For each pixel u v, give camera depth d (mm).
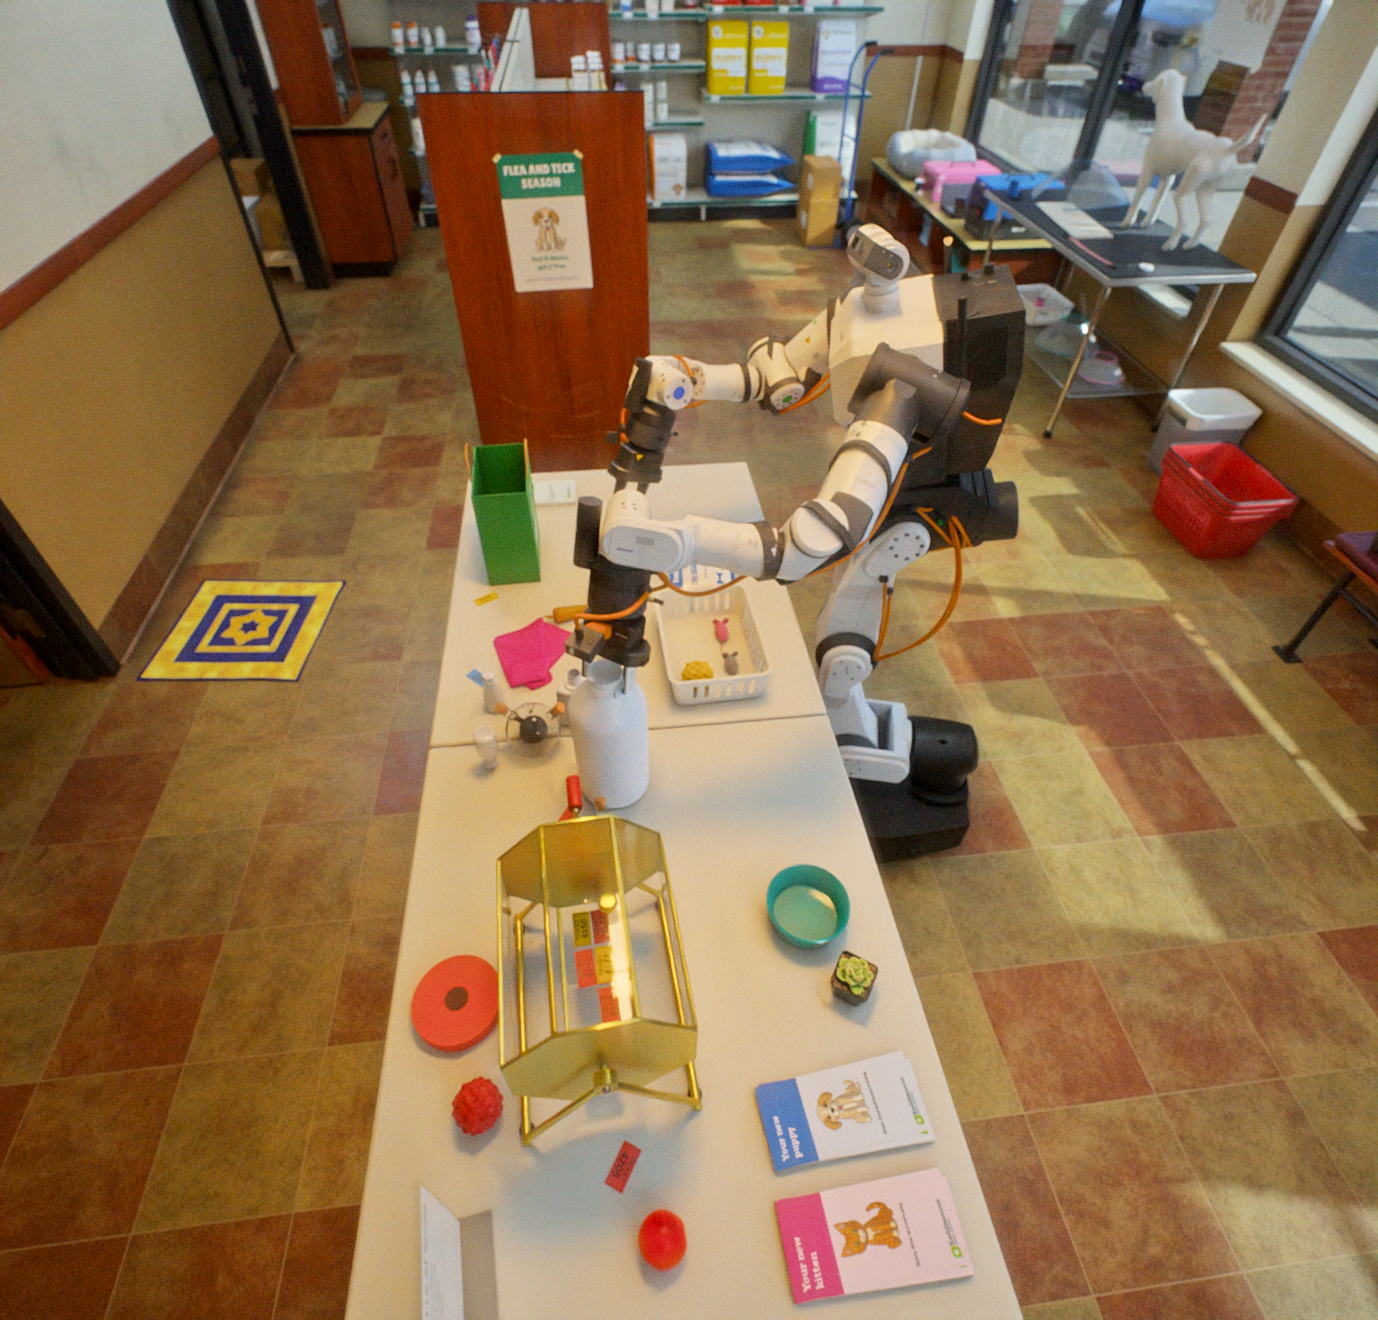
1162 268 3197
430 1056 1049
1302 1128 1649
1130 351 4026
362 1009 1802
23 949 1894
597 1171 958
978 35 5413
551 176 2593
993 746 2372
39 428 2293
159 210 3032
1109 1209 1545
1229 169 3094
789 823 1315
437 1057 1049
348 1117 1645
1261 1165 1601
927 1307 870
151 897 1994
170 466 2975
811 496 3329
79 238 2517
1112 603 2852
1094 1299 1446
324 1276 1458
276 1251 1484
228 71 5385
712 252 5504
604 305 2910
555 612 1643
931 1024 1792
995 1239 915
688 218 5978
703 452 3576
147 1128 1627
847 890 1229
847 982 1086
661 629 1536
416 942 1161
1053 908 1998
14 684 2485
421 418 3773
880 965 1144
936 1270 883
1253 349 3367
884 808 2010
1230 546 3002
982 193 4346
